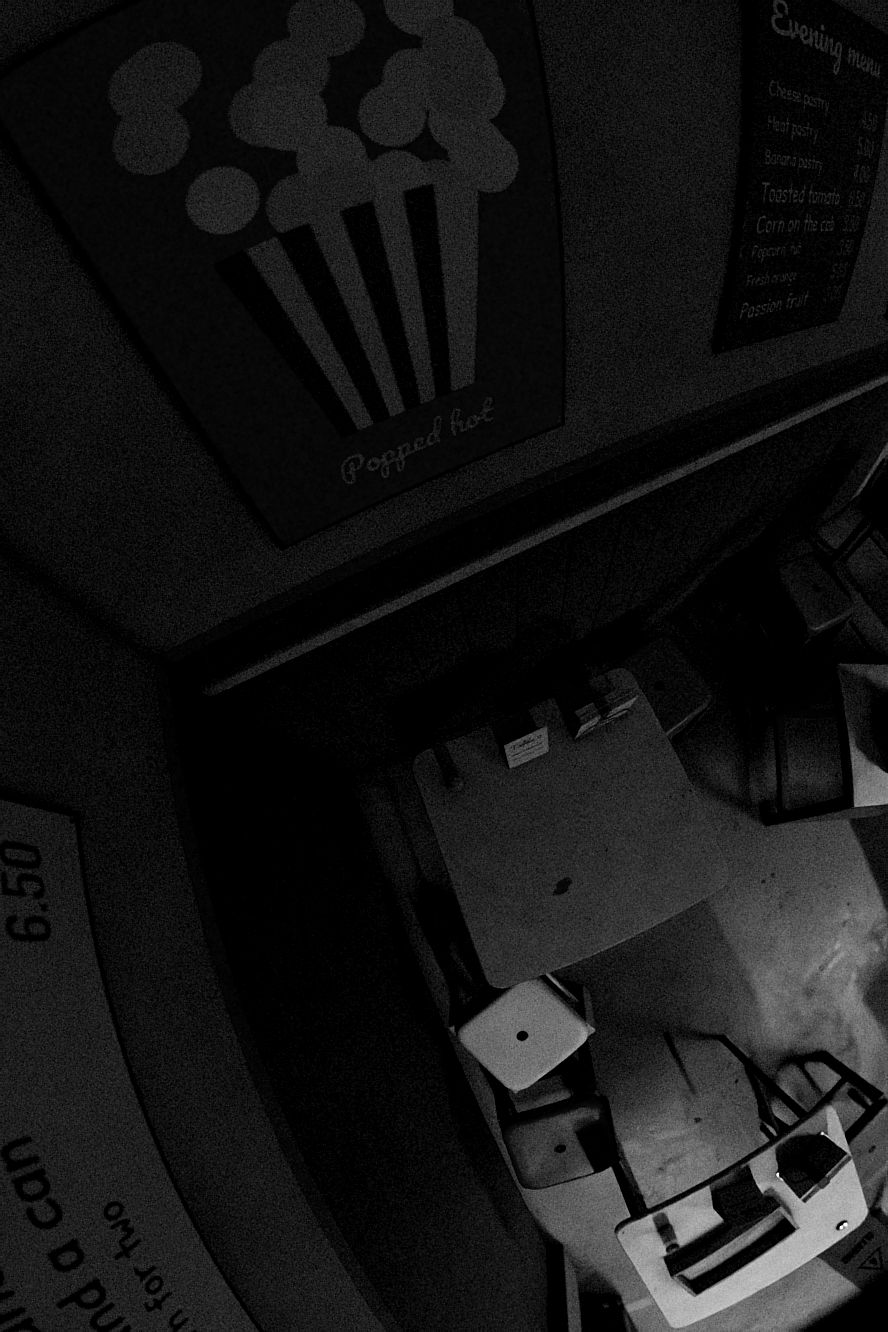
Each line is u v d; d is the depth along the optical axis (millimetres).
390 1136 606
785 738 1307
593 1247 607
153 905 522
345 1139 504
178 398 476
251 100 244
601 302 546
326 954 889
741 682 1574
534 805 981
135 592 704
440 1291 287
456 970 1392
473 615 1138
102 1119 235
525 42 227
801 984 956
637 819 898
